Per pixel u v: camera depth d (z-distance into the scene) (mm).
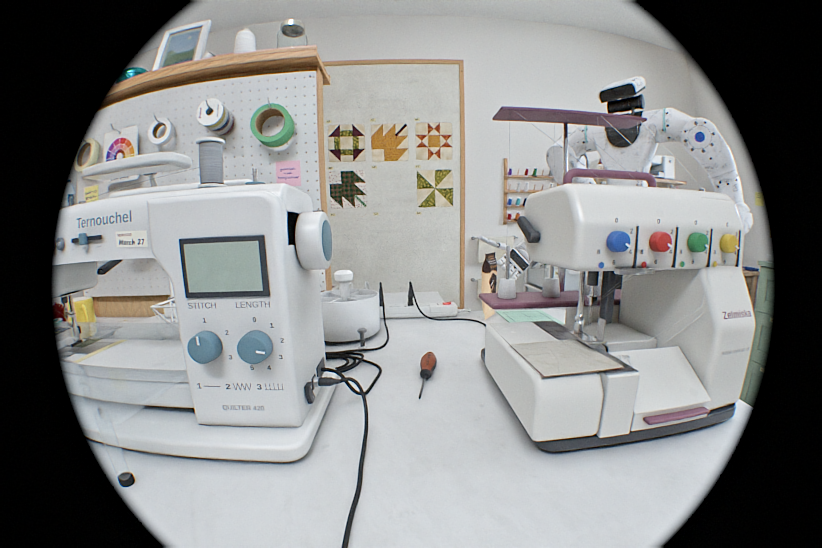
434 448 334
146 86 760
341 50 1894
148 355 367
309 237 329
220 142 334
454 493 270
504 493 267
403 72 1910
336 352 584
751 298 1633
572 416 292
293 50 742
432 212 2067
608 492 255
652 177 403
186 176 811
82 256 298
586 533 216
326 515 246
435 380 493
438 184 2036
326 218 363
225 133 787
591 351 343
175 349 392
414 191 2040
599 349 353
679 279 353
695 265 317
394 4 1761
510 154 2048
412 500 263
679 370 329
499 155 2046
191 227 287
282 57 744
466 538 223
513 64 1946
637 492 249
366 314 661
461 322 807
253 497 261
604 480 270
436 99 1947
